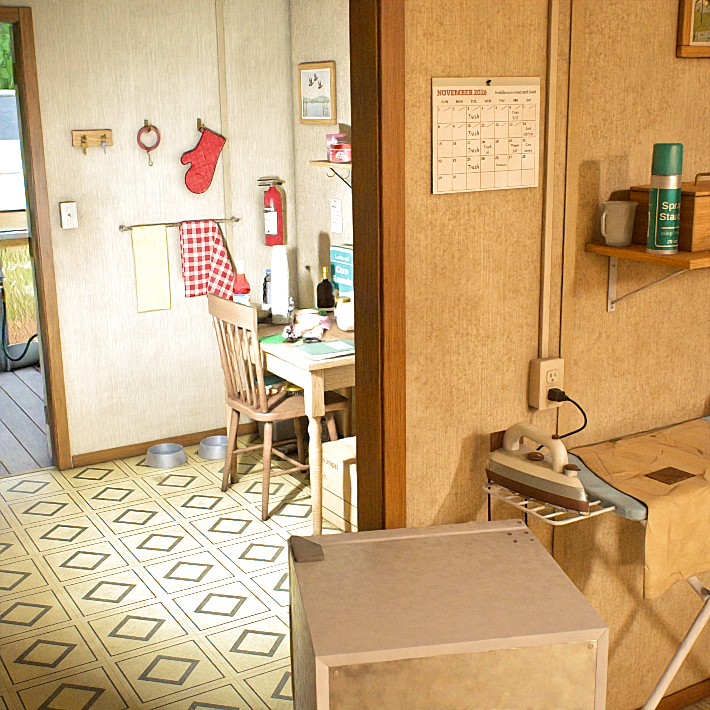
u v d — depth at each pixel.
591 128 2.287
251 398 4.363
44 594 3.615
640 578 2.686
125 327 4.858
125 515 4.293
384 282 2.074
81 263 4.689
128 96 4.644
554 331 2.354
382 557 1.912
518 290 2.274
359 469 2.259
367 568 1.869
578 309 2.378
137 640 3.296
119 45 4.577
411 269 2.116
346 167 4.295
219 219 4.991
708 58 2.429
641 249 2.239
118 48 4.578
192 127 4.827
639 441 2.433
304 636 1.743
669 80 2.379
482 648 1.619
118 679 3.076
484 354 2.261
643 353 2.519
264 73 4.957
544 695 1.658
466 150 2.118
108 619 3.433
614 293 2.420
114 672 3.114
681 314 2.561
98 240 4.707
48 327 4.659
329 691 1.594
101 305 4.777
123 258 4.785
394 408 2.151
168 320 4.962
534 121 2.194
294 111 5.052
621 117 2.326
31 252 4.695
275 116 5.032
